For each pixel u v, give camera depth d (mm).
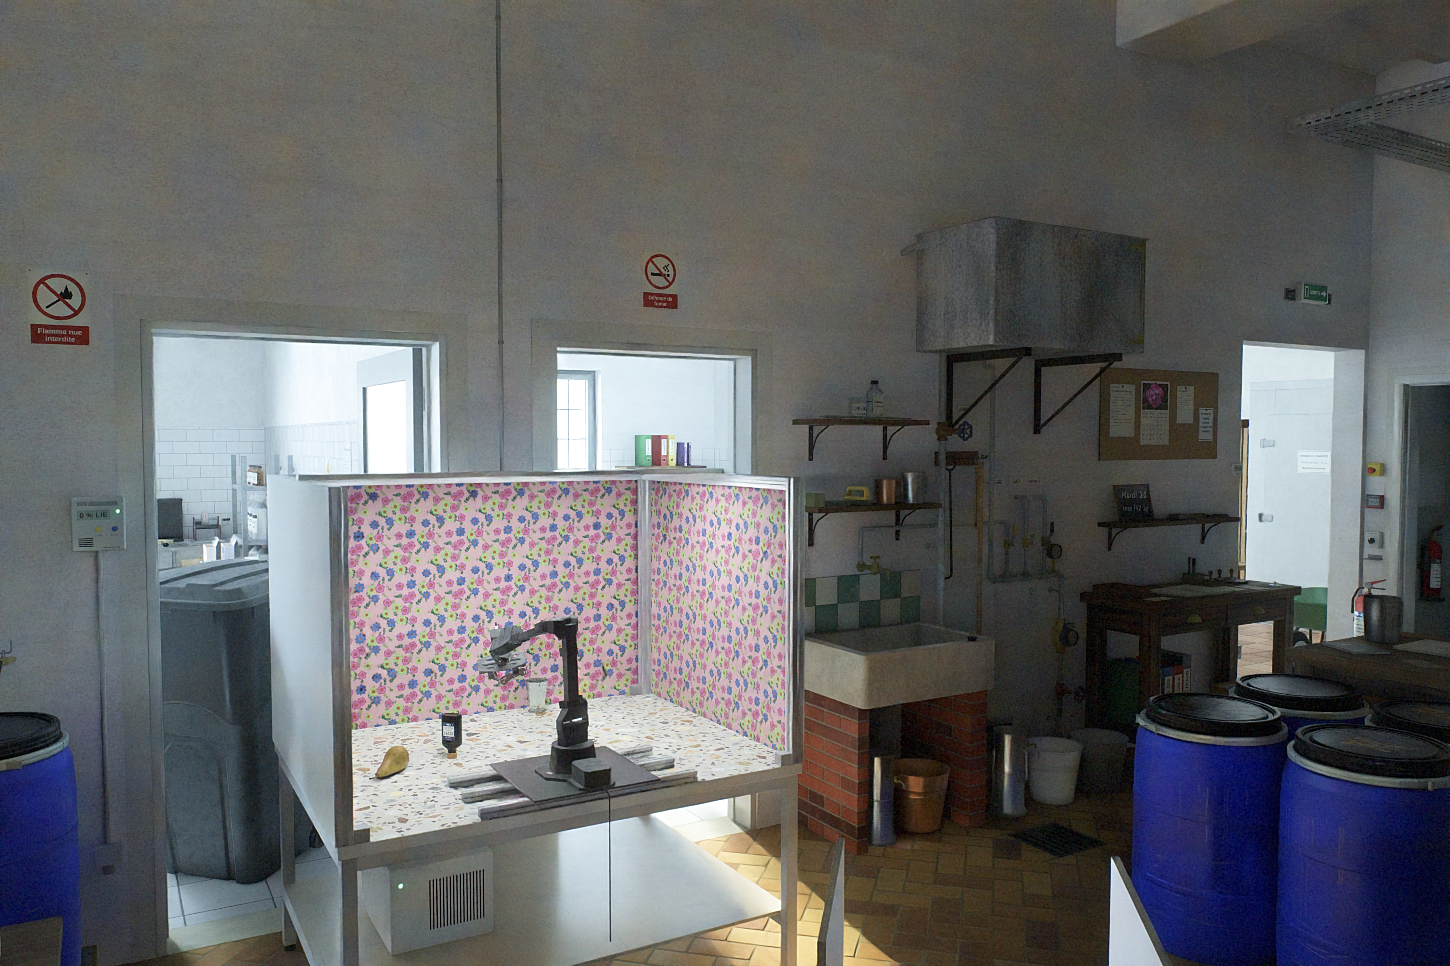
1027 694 5493
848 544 4872
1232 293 6208
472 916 3161
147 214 3406
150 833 3477
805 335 4706
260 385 8954
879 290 4902
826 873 4200
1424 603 7434
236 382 8860
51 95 3261
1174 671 5503
